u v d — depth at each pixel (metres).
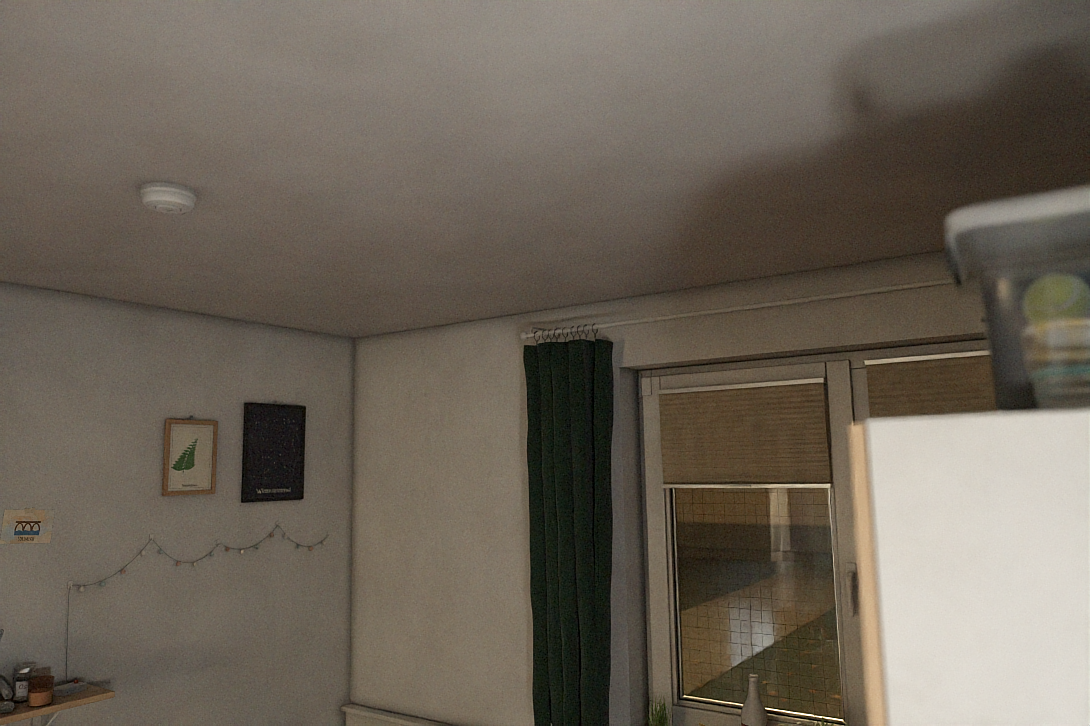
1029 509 0.709
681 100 1.363
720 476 2.812
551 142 1.530
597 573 2.710
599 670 2.664
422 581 3.388
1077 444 0.694
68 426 2.671
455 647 3.255
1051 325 0.774
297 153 1.559
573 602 2.714
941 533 0.746
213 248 2.208
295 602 3.361
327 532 3.532
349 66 1.227
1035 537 0.705
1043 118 1.461
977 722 0.715
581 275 2.603
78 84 1.266
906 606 0.757
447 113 1.396
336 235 2.109
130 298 2.816
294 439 3.419
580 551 2.703
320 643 3.449
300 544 3.409
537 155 1.593
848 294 2.355
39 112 1.361
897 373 2.528
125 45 1.153
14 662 2.475
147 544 2.858
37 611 2.542
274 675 3.245
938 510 0.750
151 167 1.616
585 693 2.633
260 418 3.287
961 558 0.735
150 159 1.574
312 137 1.486
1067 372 0.757
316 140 1.500
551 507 2.796
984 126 1.492
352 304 2.991
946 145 1.580
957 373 2.431
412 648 3.383
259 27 1.114
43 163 1.583
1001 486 0.723
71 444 2.674
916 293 2.411
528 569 3.094
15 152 1.527
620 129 1.476
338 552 3.576
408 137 1.494
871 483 0.786
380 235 2.116
